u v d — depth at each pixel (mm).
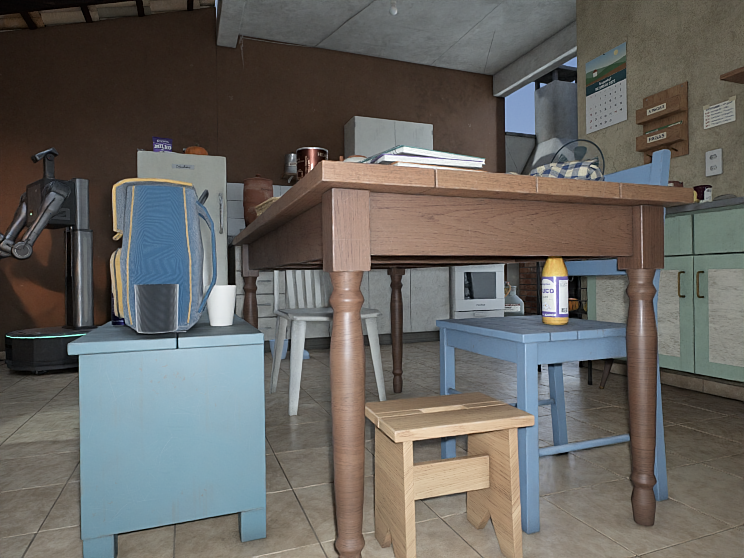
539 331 1137
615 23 2834
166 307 1012
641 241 1104
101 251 3909
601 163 2943
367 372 3011
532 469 1103
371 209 894
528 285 5205
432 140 4632
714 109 2310
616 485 1350
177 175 3531
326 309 2475
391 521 990
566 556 1012
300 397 2399
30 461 1591
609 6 2873
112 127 3940
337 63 4619
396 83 4837
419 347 4050
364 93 4716
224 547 1064
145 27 4029
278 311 2349
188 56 4147
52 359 3064
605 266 1397
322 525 1153
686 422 1913
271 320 3832
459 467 1044
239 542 1083
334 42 4459
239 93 4297
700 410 2077
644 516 1127
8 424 2009
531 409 1102
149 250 1074
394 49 4612
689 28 2421
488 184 897
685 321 2030
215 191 3624
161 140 3877
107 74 3928
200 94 4181
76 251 3312
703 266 1956
